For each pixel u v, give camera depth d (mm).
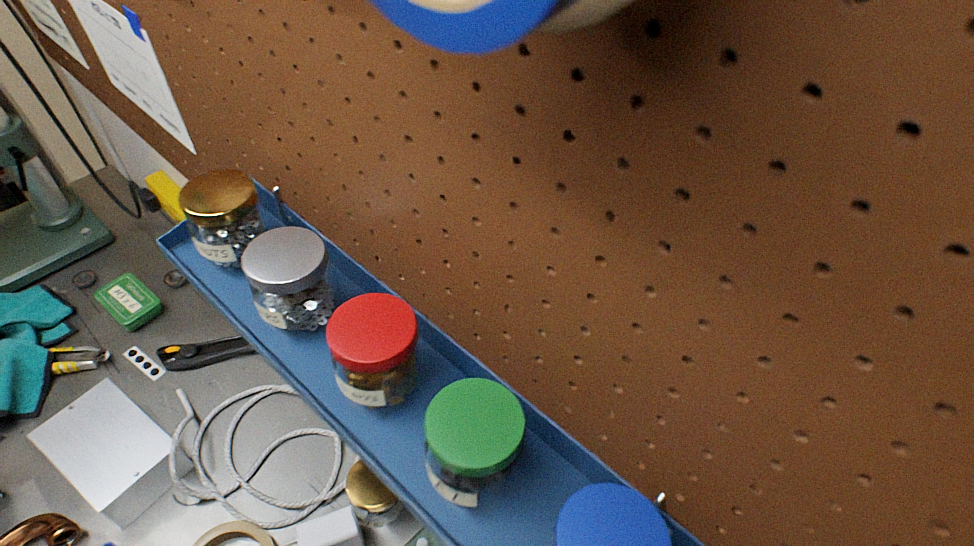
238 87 445
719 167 195
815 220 182
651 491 342
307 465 736
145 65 577
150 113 662
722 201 202
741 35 167
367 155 361
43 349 807
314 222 490
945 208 155
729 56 198
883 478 218
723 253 213
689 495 316
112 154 1083
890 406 199
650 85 197
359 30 296
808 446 236
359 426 410
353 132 358
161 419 775
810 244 187
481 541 361
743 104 178
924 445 198
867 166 162
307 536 620
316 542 616
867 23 144
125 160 1066
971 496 197
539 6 119
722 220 206
